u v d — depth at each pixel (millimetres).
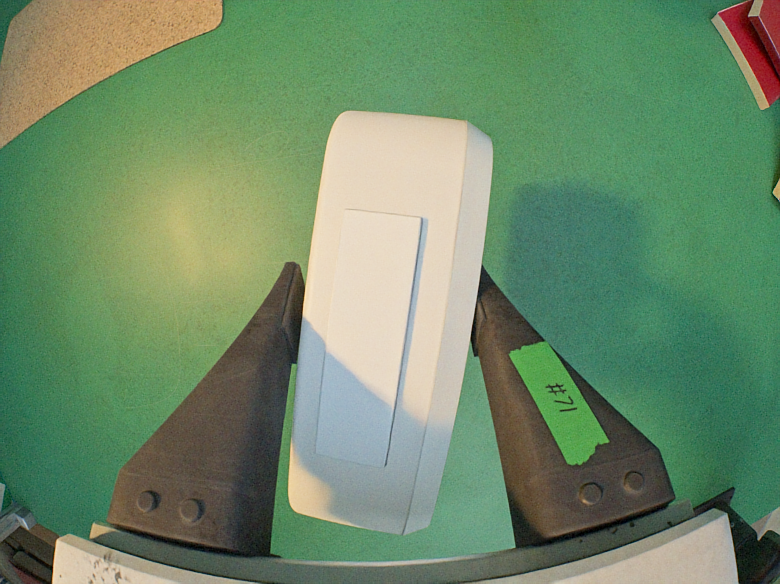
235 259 288
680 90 244
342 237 95
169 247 289
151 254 291
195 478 61
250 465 66
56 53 263
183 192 282
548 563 52
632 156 258
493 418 87
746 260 261
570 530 52
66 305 304
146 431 317
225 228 285
